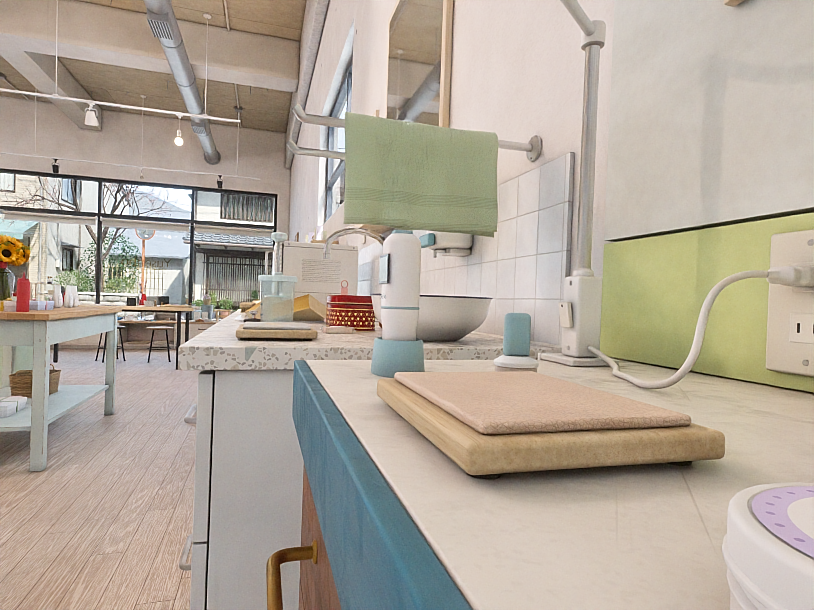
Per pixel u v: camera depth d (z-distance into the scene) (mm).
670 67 577
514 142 874
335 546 223
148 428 3416
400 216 799
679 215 557
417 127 814
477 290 1089
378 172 797
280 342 722
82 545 1836
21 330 2534
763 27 472
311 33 4461
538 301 849
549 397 247
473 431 196
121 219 8424
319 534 374
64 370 5743
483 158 842
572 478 194
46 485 2383
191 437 3232
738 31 496
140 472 2583
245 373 658
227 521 655
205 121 6863
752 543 94
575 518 158
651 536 148
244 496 661
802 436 275
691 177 543
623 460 197
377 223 799
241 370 656
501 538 143
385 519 152
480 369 502
